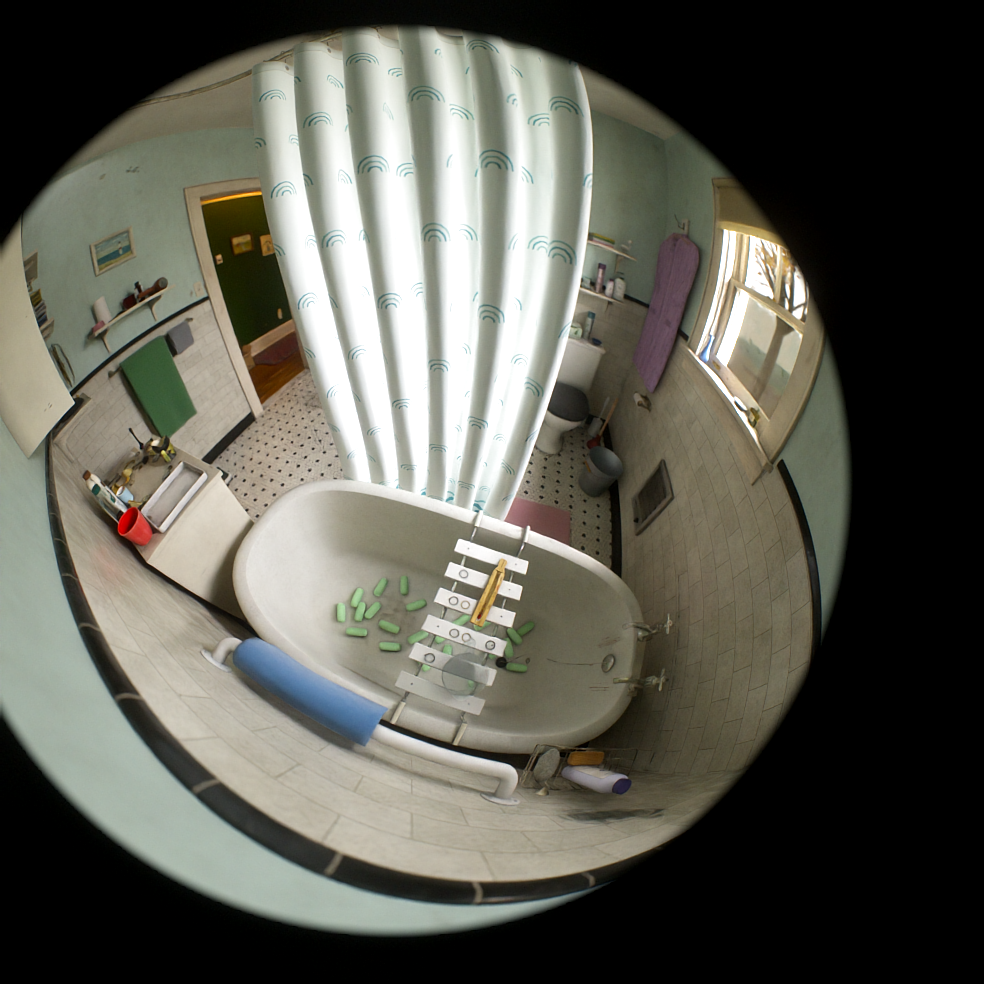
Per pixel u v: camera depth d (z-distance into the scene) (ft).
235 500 3.224
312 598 3.923
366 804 0.559
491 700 2.835
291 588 3.739
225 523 3.145
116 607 0.890
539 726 1.945
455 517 3.250
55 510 0.849
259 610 2.604
